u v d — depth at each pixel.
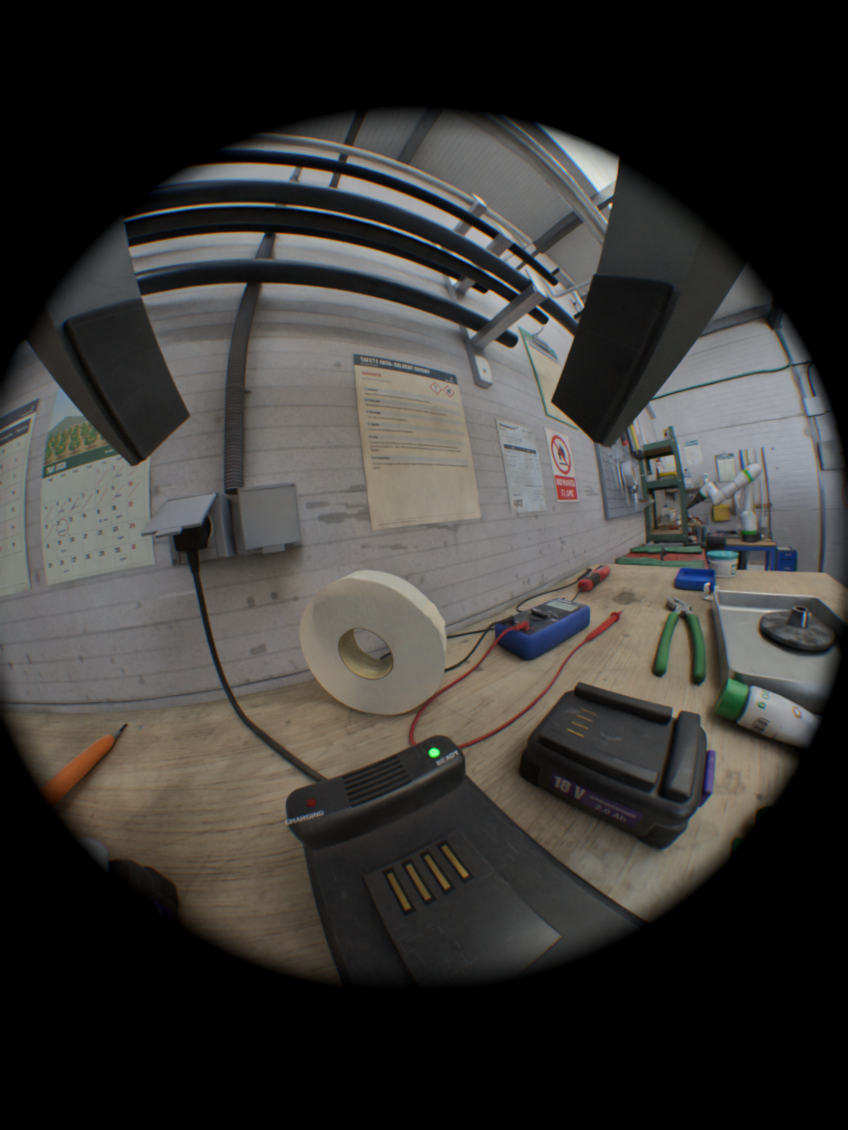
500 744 0.150
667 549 0.699
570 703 0.134
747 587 0.198
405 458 0.347
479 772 0.128
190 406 0.205
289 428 0.271
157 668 0.188
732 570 0.256
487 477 0.430
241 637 0.246
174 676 0.199
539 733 0.110
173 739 0.137
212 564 0.232
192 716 0.180
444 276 0.385
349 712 0.214
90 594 0.144
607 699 0.117
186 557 0.184
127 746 0.102
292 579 0.278
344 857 0.051
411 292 0.275
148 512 0.188
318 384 0.284
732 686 0.070
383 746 0.166
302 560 0.284
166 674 0.193
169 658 0.198
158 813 0.057
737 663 0.100
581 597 0.422
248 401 0.242
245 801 0.098
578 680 0.199
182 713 0.180
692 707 0.100
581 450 0.651
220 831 0.067
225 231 0.131
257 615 0.257
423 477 0.362
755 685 0.060
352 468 0.313
